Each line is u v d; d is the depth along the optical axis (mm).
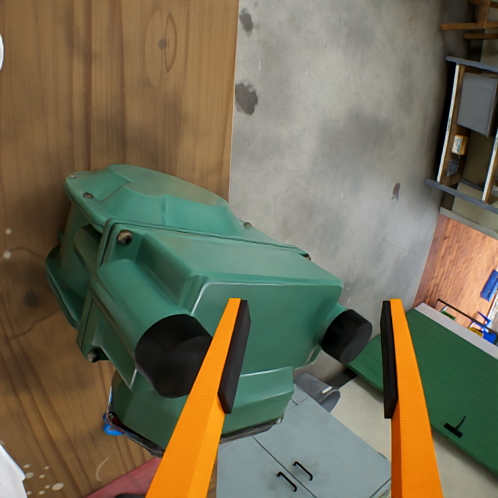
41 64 268
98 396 436
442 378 2713
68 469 451
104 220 212
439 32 2119
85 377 414
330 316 252
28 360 361
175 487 74
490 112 2167
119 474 517
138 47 310
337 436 2011
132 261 204
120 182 259
